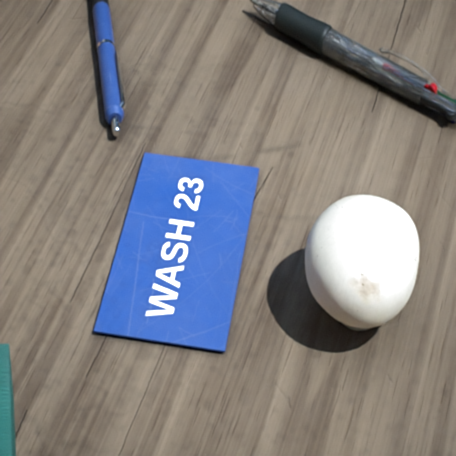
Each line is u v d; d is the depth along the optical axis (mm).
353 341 490
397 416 465
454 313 500
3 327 496
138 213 537
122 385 476
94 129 579
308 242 481
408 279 469
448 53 617
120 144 572
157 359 485
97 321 495
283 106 590
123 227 531
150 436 460
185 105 591
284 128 579
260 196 548
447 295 507
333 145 571
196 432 461
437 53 618
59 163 563
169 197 544
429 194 548
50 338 492
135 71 609
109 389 475
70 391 474
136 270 514
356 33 629
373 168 560
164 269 514
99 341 491
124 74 607
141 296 504
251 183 550
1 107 590
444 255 522
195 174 554
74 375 479
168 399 471
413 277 474
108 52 602
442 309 502
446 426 462
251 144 571
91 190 551
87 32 631
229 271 513
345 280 462
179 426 463
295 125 580
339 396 472
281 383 476
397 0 649
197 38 627
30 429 462
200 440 458
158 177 553
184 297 503
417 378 478
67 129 579
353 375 479
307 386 475
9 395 201
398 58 615
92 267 519
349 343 490
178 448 456
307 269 479
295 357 485
